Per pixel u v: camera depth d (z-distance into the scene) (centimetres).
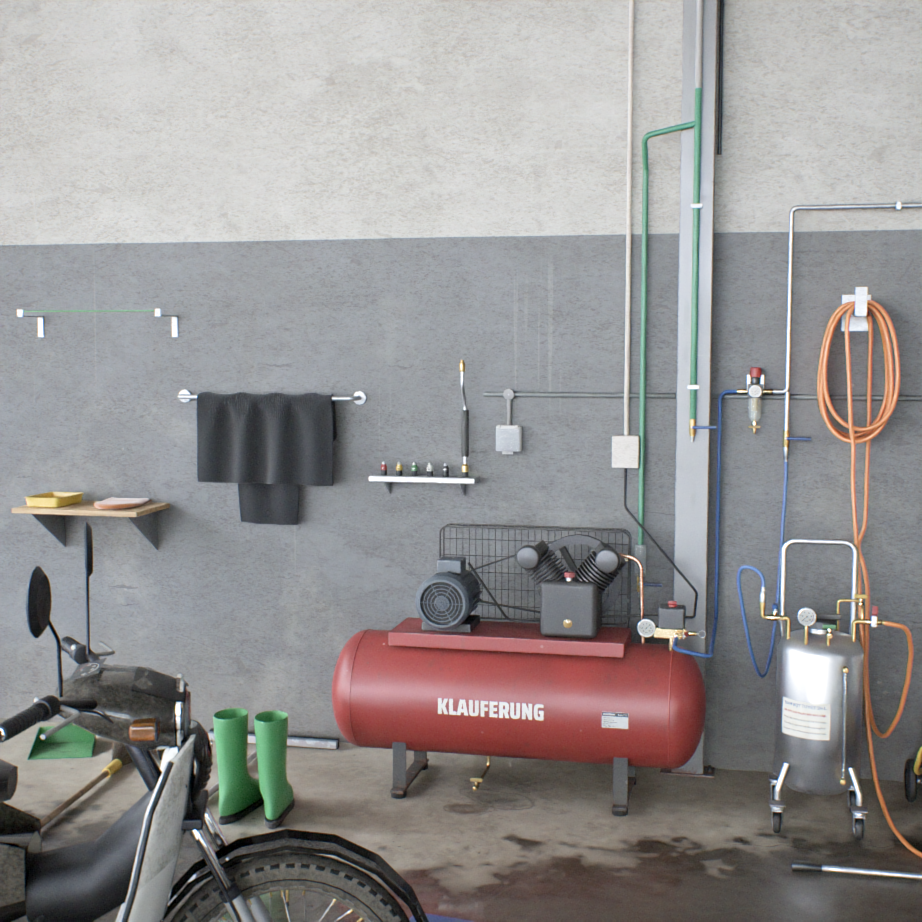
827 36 469.8
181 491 540.8
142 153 531.1
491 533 513.6
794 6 471.3
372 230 513.0
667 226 488.2
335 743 523.9
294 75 514.3
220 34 519.4
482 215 503.0
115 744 523.3
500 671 459.0
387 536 523.1
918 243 469.4
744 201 481.3
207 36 520.6
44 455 553.1
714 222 484.3
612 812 454.4
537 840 430.7
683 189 475.9
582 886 394.5
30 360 550.5
